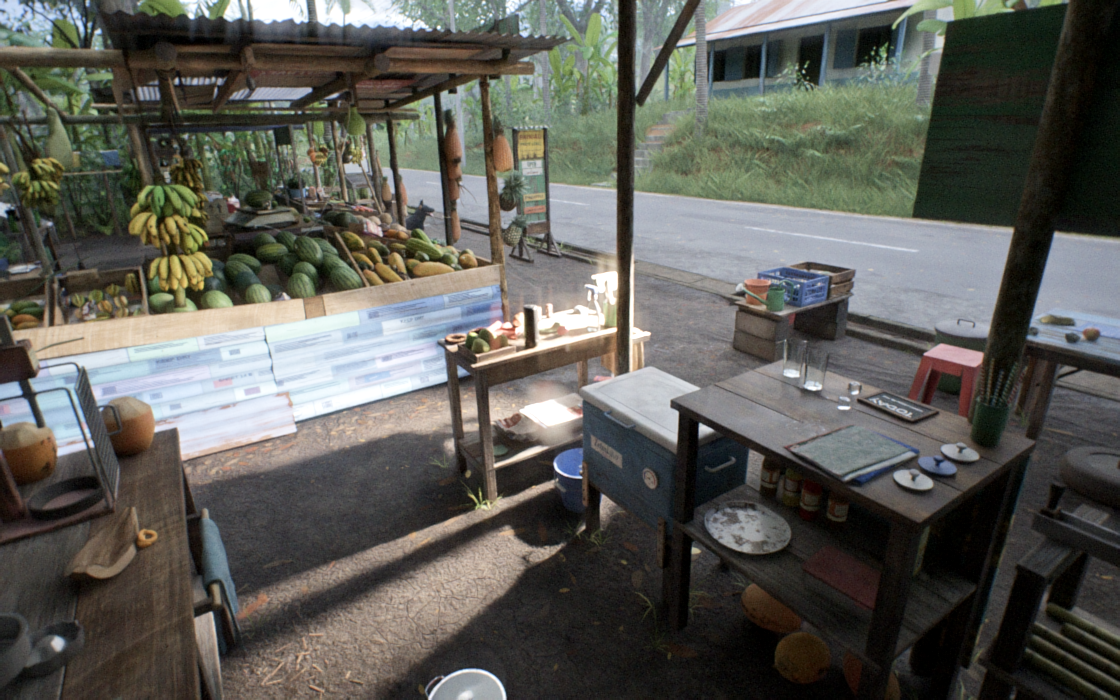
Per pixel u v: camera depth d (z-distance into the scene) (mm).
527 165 7811
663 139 17404
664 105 19879
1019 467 1523
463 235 10246
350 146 7996
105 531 1298
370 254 4061
